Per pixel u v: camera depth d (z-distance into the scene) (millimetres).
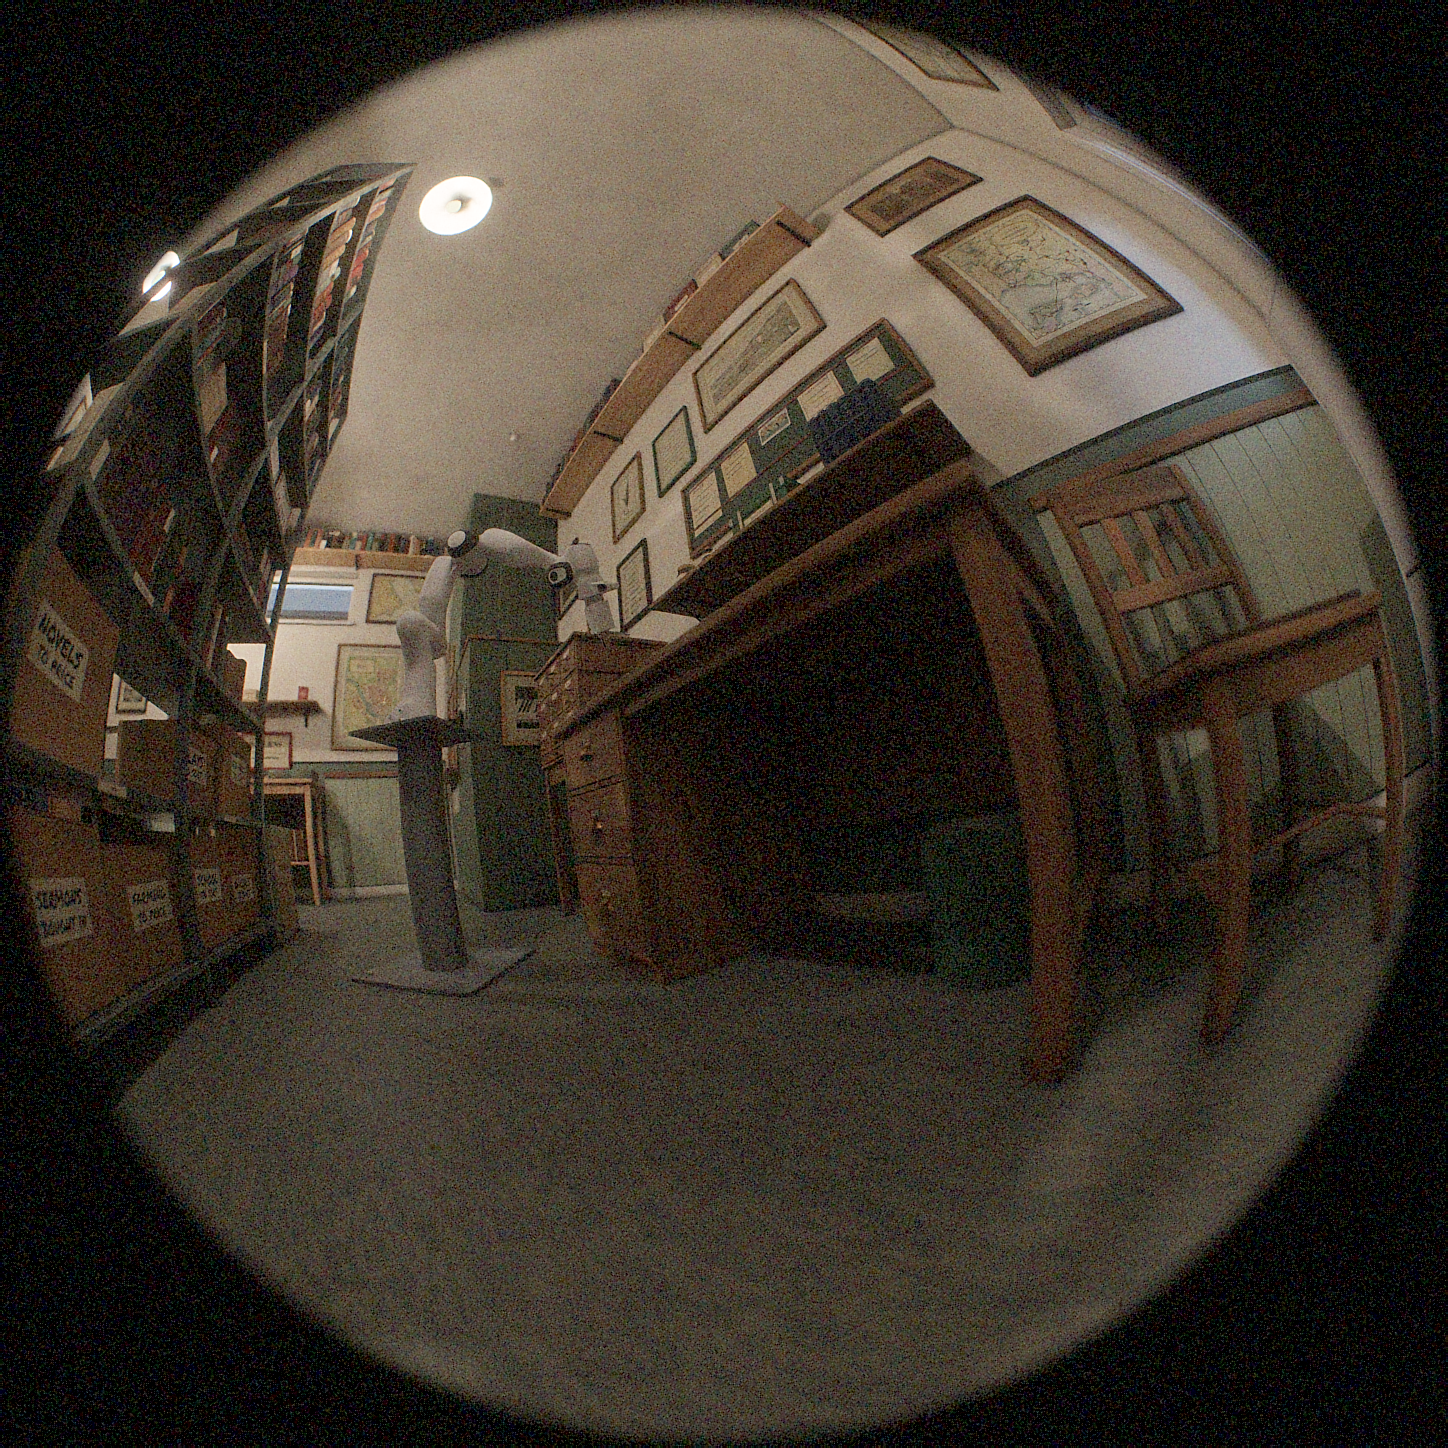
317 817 2423
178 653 509
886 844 1186
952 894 667
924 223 805
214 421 386
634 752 1062
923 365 994
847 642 892
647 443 2288
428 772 1155
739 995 836
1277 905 276
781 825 1302
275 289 297
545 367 2071
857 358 1162
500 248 1154
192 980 466
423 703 1199
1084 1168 153
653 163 847
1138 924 558
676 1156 346
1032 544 847
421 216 596
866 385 925
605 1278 154
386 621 3127
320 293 527
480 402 2182
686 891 1054
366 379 1610
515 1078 517
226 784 822
